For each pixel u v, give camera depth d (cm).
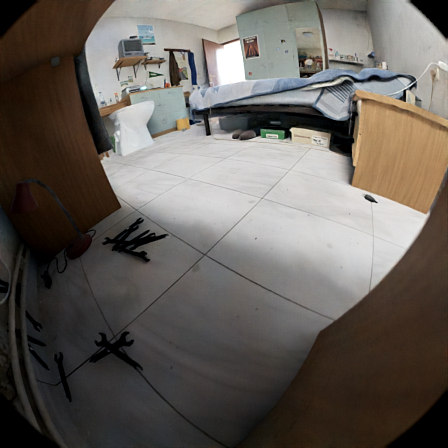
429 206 34.0
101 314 28.8
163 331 26.5
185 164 99.0
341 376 7.1
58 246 46.6
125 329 26.4
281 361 19.9
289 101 95.5
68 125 37.6
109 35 117.2
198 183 74.6
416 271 5.6
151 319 28.6
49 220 41.8
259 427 9.9
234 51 425.6
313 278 31.8
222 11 159.8
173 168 96.5
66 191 45.5
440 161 23.7
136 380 17.8
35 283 33.1
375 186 50.9
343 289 27.8
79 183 49.1
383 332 6.1
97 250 46.8
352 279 28.9
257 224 48.3
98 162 52.9
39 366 11.0
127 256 43.7
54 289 33.2
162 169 98.6
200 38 235.3
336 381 7.2
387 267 27.9
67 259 44.0
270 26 158.8
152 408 13.6
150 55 189.9
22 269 29.4
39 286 33.3
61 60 22.3
